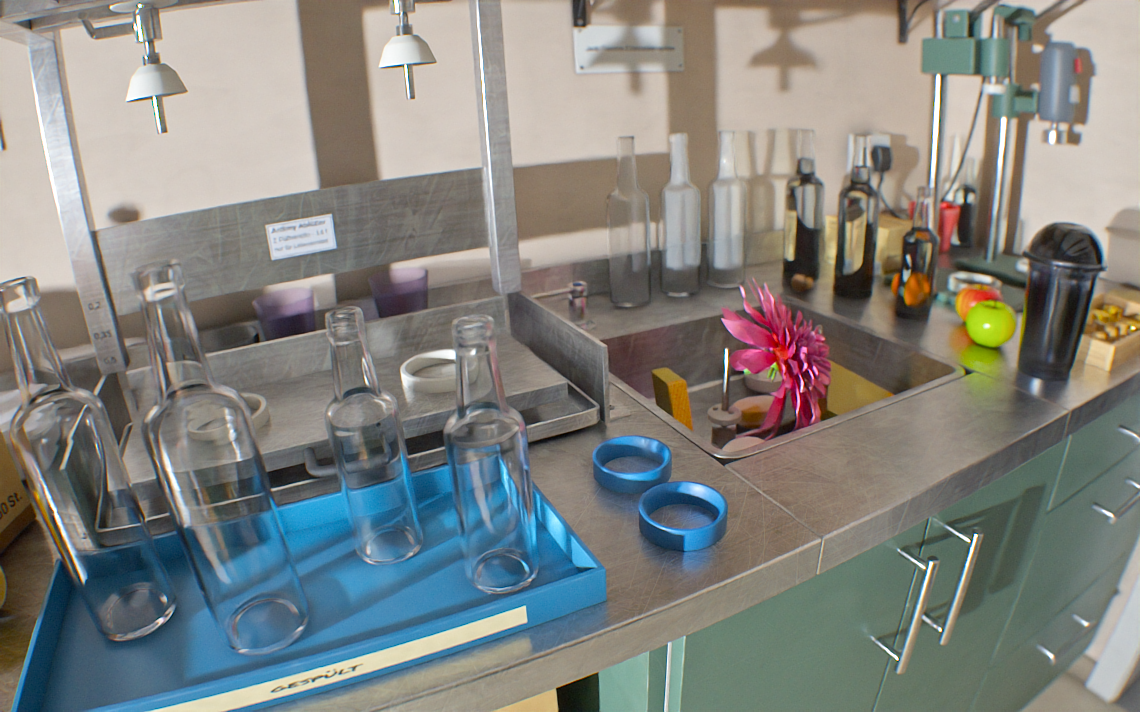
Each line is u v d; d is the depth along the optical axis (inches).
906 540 24.12
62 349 32.41
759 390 39.53
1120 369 28.87
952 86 51.59
